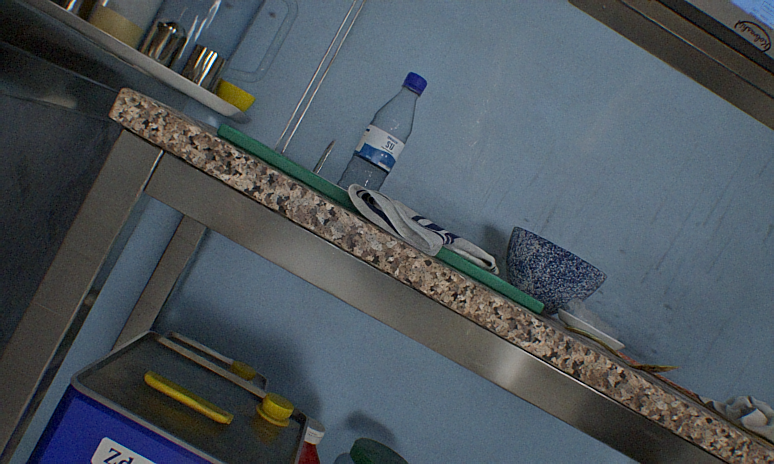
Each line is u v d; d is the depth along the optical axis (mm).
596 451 1205
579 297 908
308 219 559
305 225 560
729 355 1208
